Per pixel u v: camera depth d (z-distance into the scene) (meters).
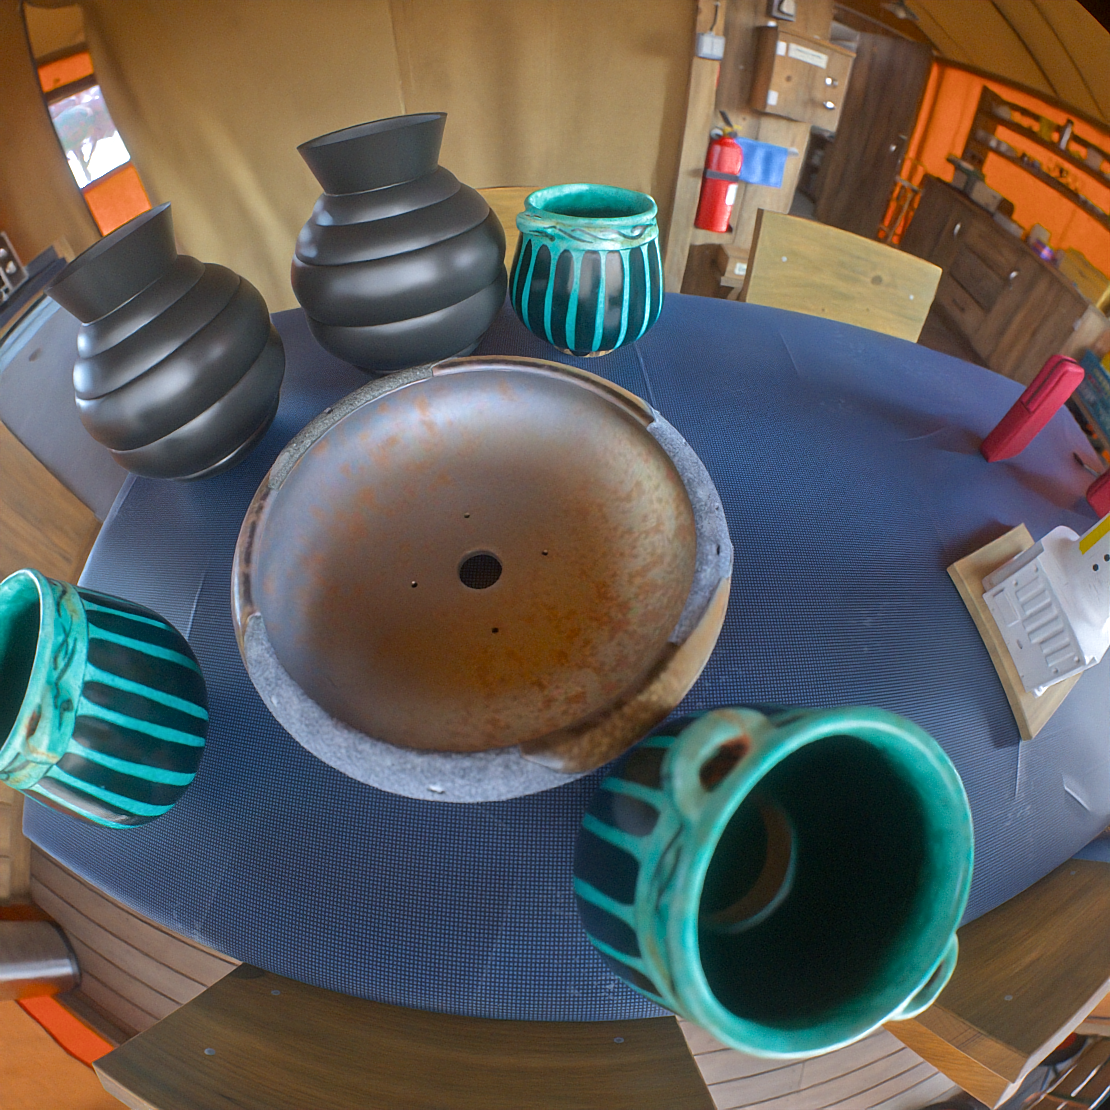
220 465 0.352
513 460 0.347
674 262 1.206
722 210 1.008
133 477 0.394
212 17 0.384
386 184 0.259
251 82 0.639
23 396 0.815
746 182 1.024
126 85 0.441
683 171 0.932
